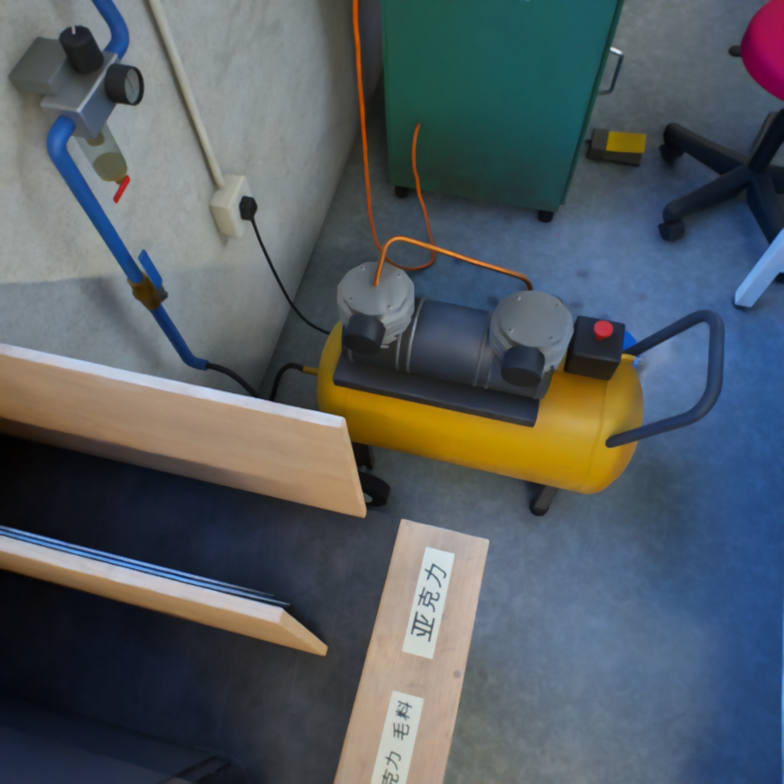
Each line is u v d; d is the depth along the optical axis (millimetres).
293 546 731
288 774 633
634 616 1469
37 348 875
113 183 958
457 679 670
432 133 1769
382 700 663
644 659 1430
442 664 677
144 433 651
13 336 827
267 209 1543
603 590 1496
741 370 1739
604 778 1331
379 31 2152
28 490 766
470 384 1165
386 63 1614
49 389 600
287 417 518
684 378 1732
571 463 1242
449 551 728
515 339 1030
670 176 2046
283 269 1733
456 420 1251
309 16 1546
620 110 2178
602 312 1829
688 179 2039
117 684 671
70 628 697
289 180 1643
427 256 1929
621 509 1578
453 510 1584
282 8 1391
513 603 1486
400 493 1605
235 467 683
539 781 1331
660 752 1350
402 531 739
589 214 1985
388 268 1097
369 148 2125
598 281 1876
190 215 1197
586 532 1555
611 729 1371
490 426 1242
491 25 1464
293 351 1792
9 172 763
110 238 867
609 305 1839
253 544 733
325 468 612
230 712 658
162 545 734
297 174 1689
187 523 745
